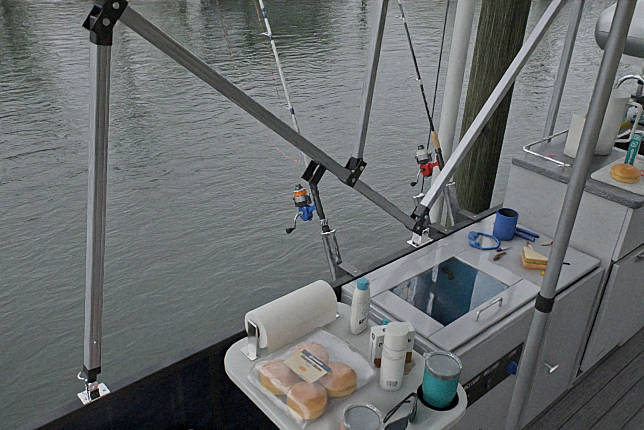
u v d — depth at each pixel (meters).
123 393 1.503
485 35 2.734
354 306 1.675
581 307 2.144
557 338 2.102
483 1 2.722
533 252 2.085
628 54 2.619
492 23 2.692
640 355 2.708
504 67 2.761
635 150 2.187
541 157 2.262
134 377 1.528
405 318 1.773
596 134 1.070
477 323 1.767
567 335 2.162
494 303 1.806
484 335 1.744
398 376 1.509
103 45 1.150
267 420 1.958
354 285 1.938
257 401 1.492
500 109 2.860
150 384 1.556
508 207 2.428
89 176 1.257
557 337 2.098
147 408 1.582
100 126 1.208
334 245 2.027
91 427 1.483
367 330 1.740
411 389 1.540
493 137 2.924
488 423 2.029
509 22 2.666
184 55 1.268
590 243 2.201
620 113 2.306
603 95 1.037
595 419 2.359
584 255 2.168
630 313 2.500
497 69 2.765
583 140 1.083
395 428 1.396
